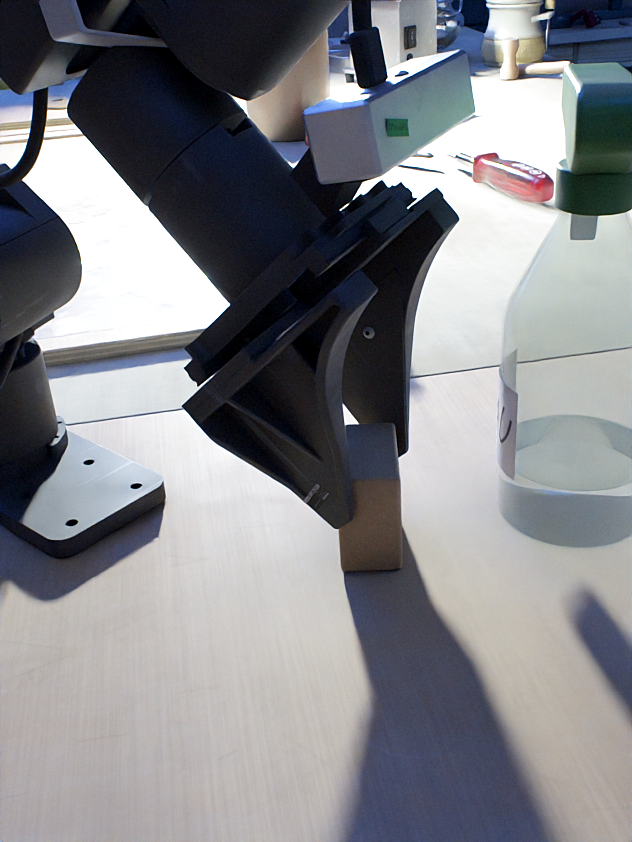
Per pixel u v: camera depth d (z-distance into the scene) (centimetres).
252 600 41.8
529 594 41.0
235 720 35.7
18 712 36.8
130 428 56.3
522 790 32.2
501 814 31.4
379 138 30.6
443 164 105.2
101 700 37.1
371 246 36.6
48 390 51.0
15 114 141.2
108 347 64.9
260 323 40.1
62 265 47.1
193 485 50.4
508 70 146.2
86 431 56.3
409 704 35.9
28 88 37.0
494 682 36.6
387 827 31.3
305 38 34.6
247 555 44.7
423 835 30.9
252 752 34.3
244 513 47.8
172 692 37.2
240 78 35.1
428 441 52.9
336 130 30.8
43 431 50.6
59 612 41.9
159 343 65.6
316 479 40.3
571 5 395.0
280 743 34.6
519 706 35.5
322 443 39.0
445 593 41.4
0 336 44.2
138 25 36.5
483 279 73.8
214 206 36.9
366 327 43.1
